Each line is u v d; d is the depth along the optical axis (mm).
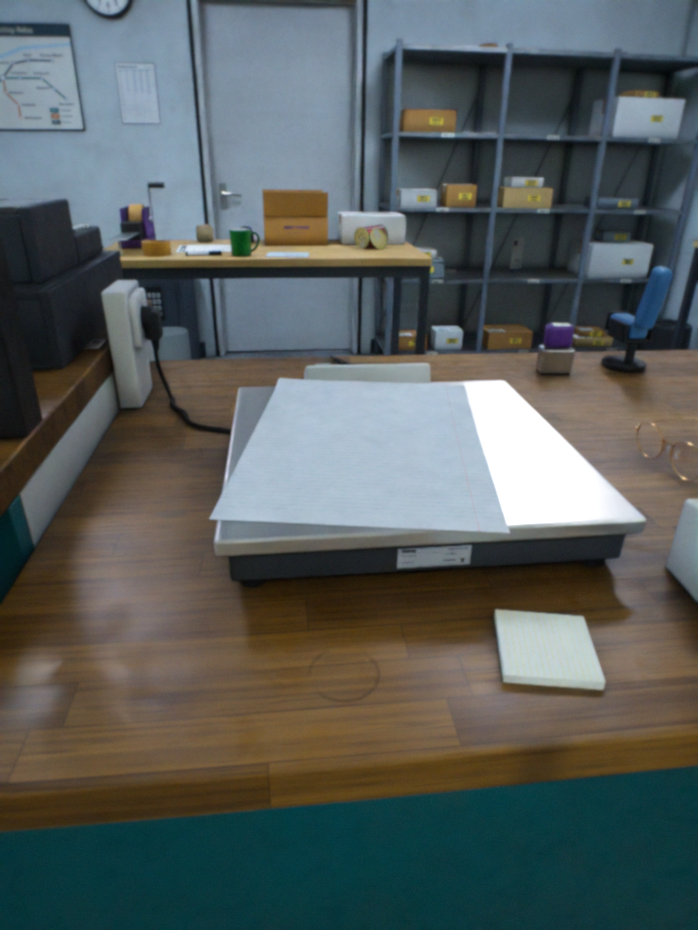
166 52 3338
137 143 3521
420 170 3755
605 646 504
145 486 742
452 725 432
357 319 4131
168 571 590
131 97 3411
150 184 2513
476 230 3953
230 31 3404
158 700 449
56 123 3419
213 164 3697
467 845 510
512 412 799
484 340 3890
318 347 4284
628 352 1170
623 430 915
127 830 453
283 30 3429
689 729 430
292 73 3529
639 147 3821
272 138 3669
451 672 477
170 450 834
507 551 575
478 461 666
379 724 432
